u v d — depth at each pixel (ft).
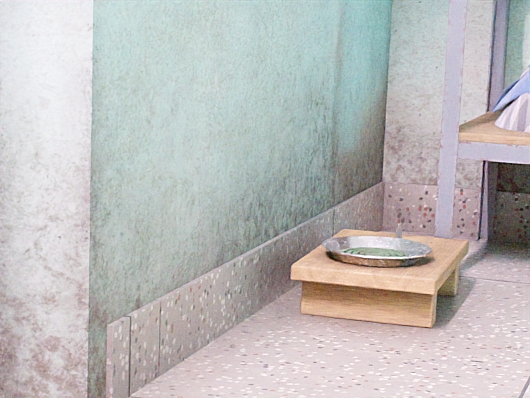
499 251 8.620
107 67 4.939
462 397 5.499
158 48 5.376
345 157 8.283
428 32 8.974
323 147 7.792
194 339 5.996
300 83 7.237
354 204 8.477
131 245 5.309
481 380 5.749
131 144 5.215
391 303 6.633
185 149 5.750
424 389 5.591
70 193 4.929
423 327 6.606
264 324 6.565
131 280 5.342
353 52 8.221
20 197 5.004
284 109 7.012
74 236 4.952
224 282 6.301
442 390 5.586
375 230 9.085
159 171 5.504
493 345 6.325
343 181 8.289
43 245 5.003
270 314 6.767
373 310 6.668
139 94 5.242
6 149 4.991
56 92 4.881
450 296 7.291
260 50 6.555
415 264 6.738
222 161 6.194
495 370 5.908
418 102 9.075
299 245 7.418
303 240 7.476
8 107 4.960
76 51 4.827
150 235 5.479
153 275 5.552
